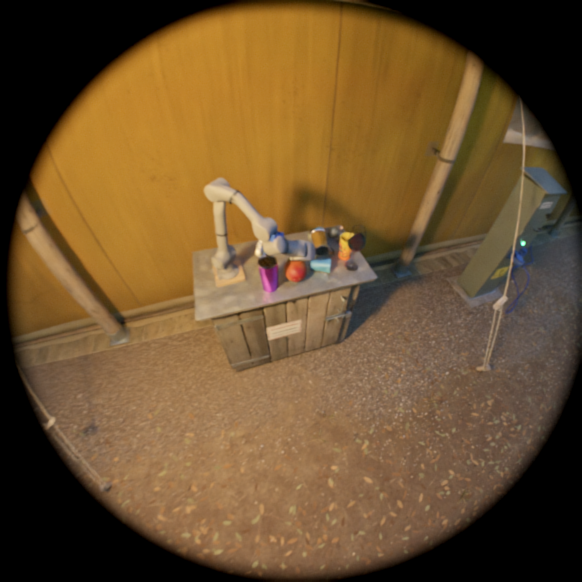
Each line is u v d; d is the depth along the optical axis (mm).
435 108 1460
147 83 982
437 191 1711
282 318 1365
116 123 1052
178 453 1379
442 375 1715
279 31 985
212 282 1236
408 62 1217
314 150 1467
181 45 915
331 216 1872
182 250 1704
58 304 1668
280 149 1408
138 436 1421
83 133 1021
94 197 1261
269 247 943
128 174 1244
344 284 1238
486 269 1962
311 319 1464
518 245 1734
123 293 1799
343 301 1357
